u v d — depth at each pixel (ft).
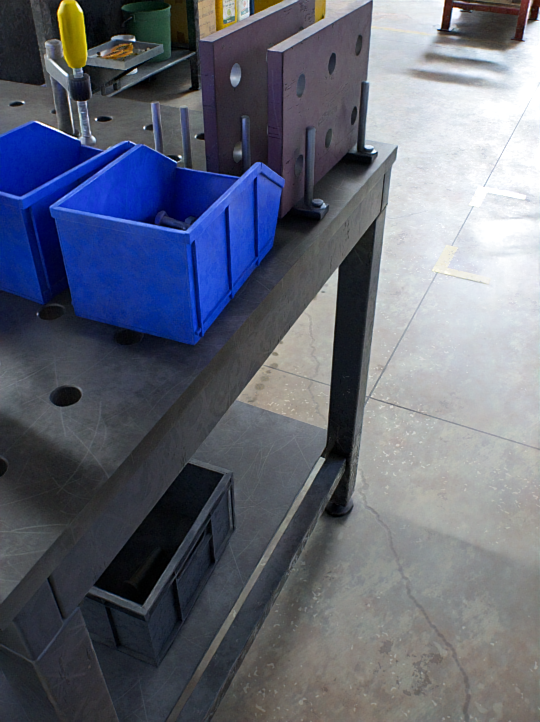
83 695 2.065
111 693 3.504
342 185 3.201
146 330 2.311
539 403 6.195
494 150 10.694
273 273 2.608
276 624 4.539
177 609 3.707
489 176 9.938
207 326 2.329
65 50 3.053
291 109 2.647
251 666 4.314
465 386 6.379
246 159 2.950
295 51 2.535
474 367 6.591
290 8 3.053
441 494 5.390
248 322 2.404
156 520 4.318
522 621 4.538
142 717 3.410
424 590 4.731
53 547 1.671
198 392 2.189
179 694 3.503
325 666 4.312
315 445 4.874
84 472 1.841
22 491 1.790
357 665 4.315
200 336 2.282
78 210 2.131
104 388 2.104
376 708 4.102
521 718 4.040
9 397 2.072
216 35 2.627
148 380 2.133
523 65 14.289
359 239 3.761
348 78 3.122
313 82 2.769
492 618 4.559
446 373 6.523
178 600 3.639
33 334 2.317
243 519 4.375
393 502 5.332
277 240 2.802
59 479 1.822
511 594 4.697
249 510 4.430
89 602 3.486
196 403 2.230
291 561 4.172
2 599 1.544
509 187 9.661
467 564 4.890
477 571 4.844
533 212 9.074
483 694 4.159
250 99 2.952
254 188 2.430
